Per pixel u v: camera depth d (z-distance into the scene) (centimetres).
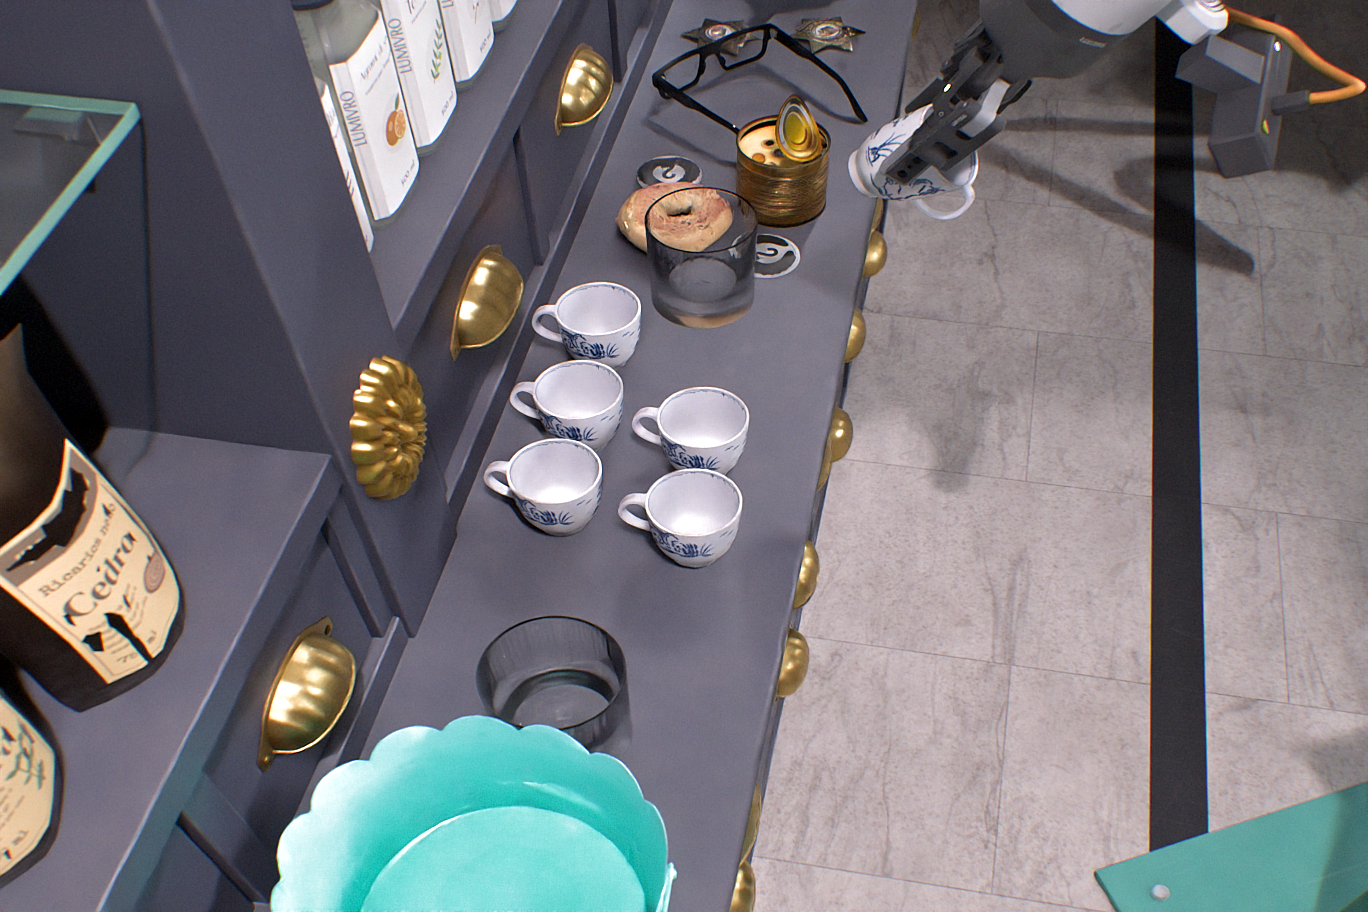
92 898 58.5
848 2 142.1
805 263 116.4
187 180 58.0
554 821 83.7
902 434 202.2
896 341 214.6
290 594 74.7
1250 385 207.5
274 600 70.3
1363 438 200.4
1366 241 228.1
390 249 85.1
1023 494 194.6
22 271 65.4
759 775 136.4
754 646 92.0
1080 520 191.5
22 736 56.6
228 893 73.2
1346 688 173.7
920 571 186.3
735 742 87.4
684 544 91.3
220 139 56.5
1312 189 236.9
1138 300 219.8
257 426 73.4
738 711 88.8
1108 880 156.8
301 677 75.2
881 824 162.8
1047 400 206.1
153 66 52.8
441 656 91.8
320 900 75.2
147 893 64.3
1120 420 203.4
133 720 64.0
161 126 55.5
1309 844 159.2
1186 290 221.1
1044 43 74.7
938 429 202.7
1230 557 187.1
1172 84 257.1
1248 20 78.6
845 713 172.5
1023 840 161.3
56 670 60.7
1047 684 174.7
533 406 106.3
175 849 66.3
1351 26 268.6
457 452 99.0
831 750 169.2
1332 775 166.1
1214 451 199.2
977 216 233.6
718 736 87.7
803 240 118.3
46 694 65.0
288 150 62.6
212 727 65.7
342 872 77.7
